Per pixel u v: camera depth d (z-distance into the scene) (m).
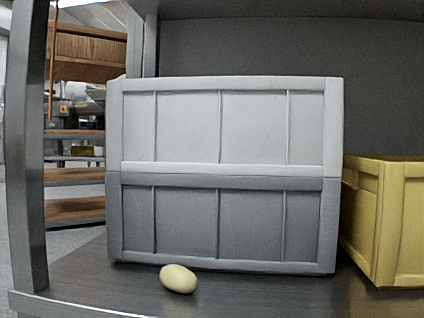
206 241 0.495
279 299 0.404
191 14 0.928
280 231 0.477
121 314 0.360
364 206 0.491
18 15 0.372
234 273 0.494
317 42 0.931
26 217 0.381
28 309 0.382
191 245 0.499
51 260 0.972
